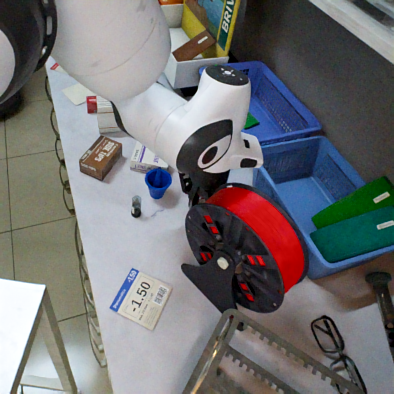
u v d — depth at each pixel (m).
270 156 0.856
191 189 0.753
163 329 0.635
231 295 0.608
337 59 0.846
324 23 0.865
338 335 0.629
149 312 0.649
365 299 0.706
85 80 0.336
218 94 0.536
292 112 1.033
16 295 0.653
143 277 0.694
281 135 0.857
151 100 0.556
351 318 0.678
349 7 0.573
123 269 0.706
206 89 0.541
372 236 0.711
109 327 0.629
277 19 1.026
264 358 0.617
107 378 1.304
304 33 0.934
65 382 1.027
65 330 1.403
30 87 2.426
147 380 0.579
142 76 0.342
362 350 0.640
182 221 0.794
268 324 0.657
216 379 0.456
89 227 0.763
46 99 2.356
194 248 0.668
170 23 1.301
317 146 0.890
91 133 0.960
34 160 1.986
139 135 0.567
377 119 0.771
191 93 1.105
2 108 2.120
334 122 0.888
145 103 0.556
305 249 0.551
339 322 0.671
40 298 0.653
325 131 0.922
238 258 0.572
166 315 0.652
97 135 0.957
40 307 0.651
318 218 0.808
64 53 0.300
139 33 0.307
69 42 0.285
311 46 0.918
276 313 0.672
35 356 1.331
